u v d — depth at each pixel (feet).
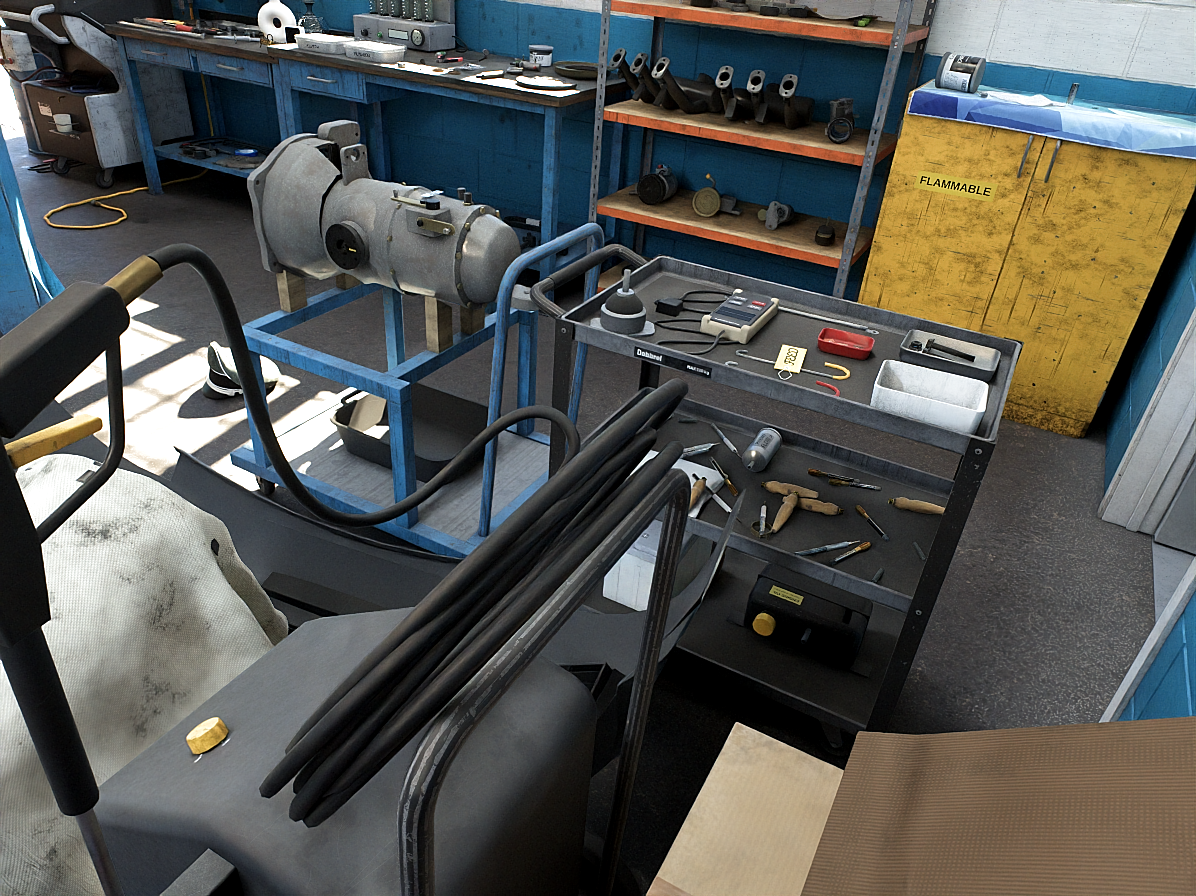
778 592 6.047
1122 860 2.316
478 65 11.629
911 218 9.777
